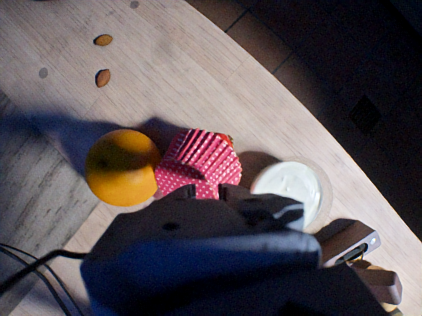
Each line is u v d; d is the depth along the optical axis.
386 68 1.048
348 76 1.055
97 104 0.233
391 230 0.247
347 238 0.226
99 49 0.227
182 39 0.227
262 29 1.036
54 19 0.223
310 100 1.068
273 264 0.053
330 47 1.042
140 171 0.180
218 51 0.228
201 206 0.070
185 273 0.053
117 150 0.175
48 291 0.256
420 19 0.886
